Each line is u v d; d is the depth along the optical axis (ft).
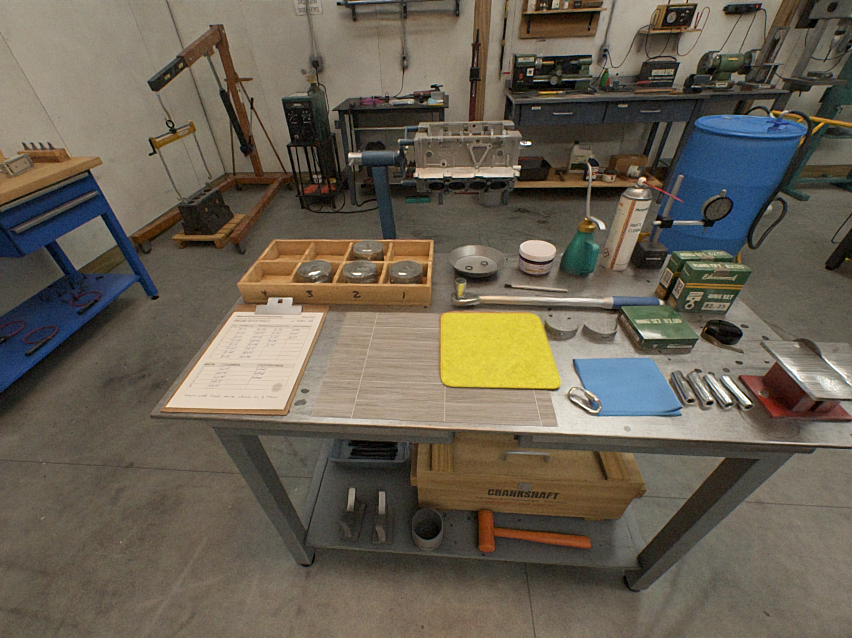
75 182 6.364
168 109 11.157
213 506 4.601
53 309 6.953
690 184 7.195
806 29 10.319
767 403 2.016
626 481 3.309
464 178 5.624
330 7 10.808
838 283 7.844
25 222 5.618
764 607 3.633
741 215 6.988
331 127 12.821
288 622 3.672
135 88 9.967
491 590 3.820
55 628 3.699
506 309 2.799
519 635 3.532
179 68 9.114
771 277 8.108
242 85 11.646
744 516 4.293
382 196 6.445
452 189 5.990
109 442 5.384
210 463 5.064
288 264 3.166
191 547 4.241
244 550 4.197
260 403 2.151
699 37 10.599
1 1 6.953
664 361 2.323
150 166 10.524
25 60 7.366
